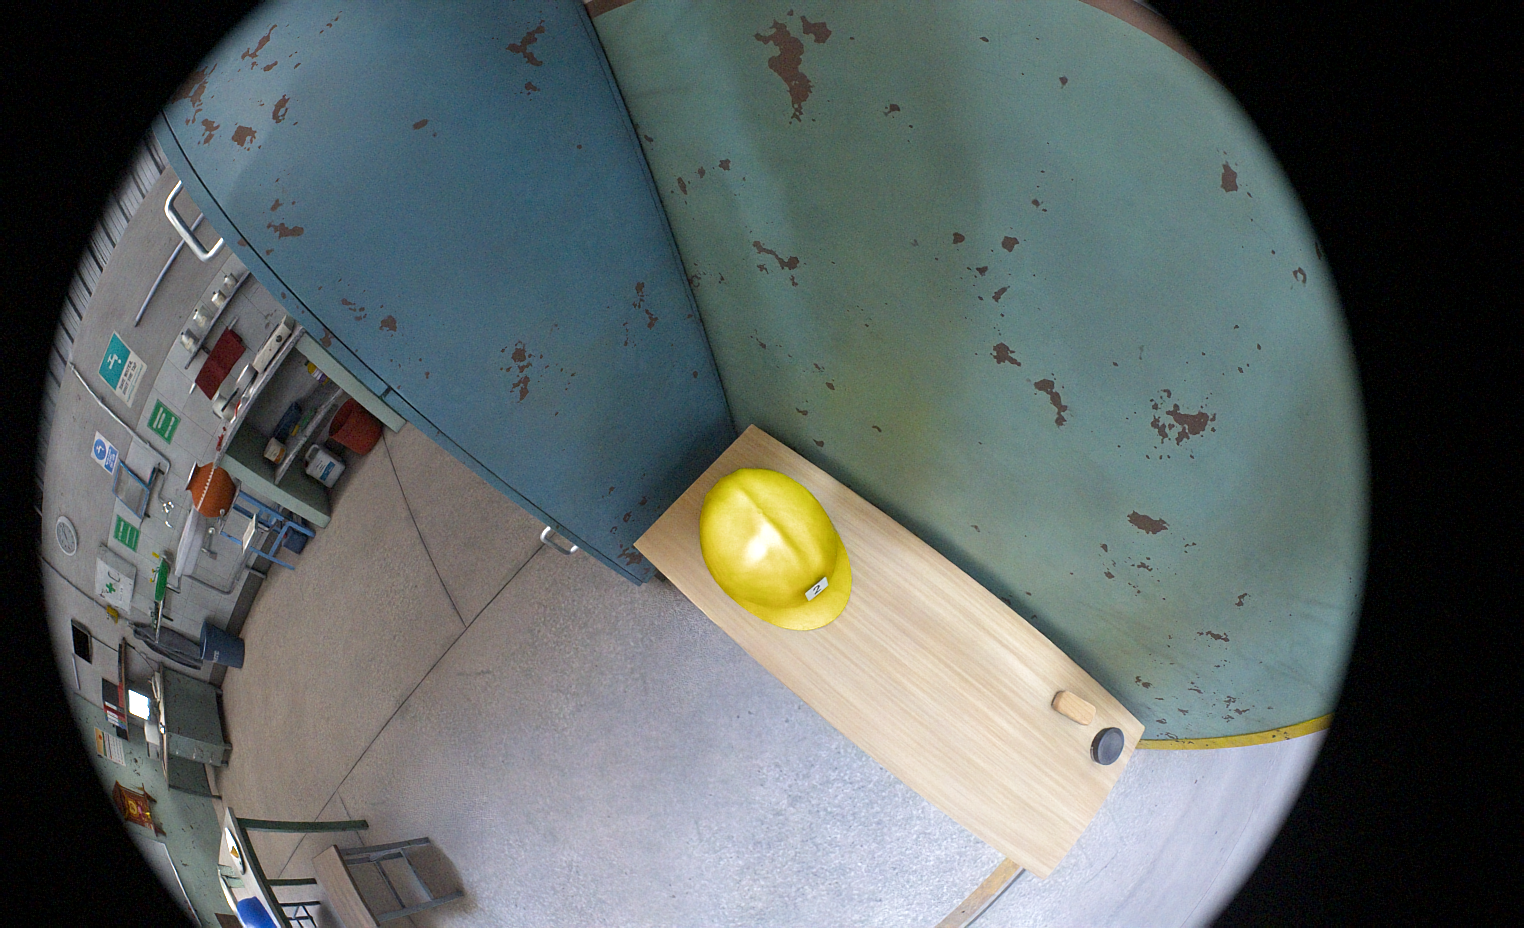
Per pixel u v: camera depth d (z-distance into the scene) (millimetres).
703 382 795
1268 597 107
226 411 1140
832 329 473
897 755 522
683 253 558
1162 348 158
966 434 426
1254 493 115
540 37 215
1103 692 443
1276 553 94
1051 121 113
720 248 492
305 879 739
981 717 508
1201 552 198
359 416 1809
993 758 470
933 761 500
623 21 219
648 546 780
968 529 558
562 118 312
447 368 420
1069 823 354
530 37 209
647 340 630
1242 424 110
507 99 256
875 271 351
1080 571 393
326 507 1826
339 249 244
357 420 1797
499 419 520
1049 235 186
